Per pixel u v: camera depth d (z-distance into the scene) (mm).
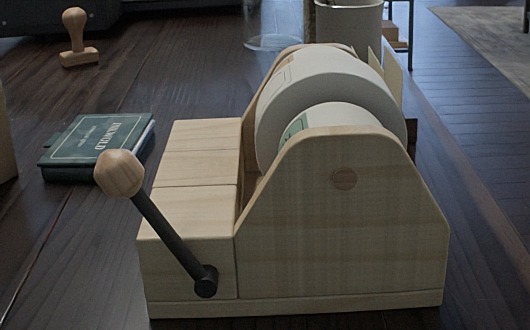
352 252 337
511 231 422
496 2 5733
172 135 459
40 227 450
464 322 339
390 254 338
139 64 821
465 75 3747
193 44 900
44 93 732
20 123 645
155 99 693
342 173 317
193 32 966
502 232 421
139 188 308
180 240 321
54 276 394
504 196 2386
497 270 382
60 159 513
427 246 337
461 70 3838
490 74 3755
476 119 3107
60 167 511
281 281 344
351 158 316
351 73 367
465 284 371
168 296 347
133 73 785
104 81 762
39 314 358
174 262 338
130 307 364
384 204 326
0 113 502
